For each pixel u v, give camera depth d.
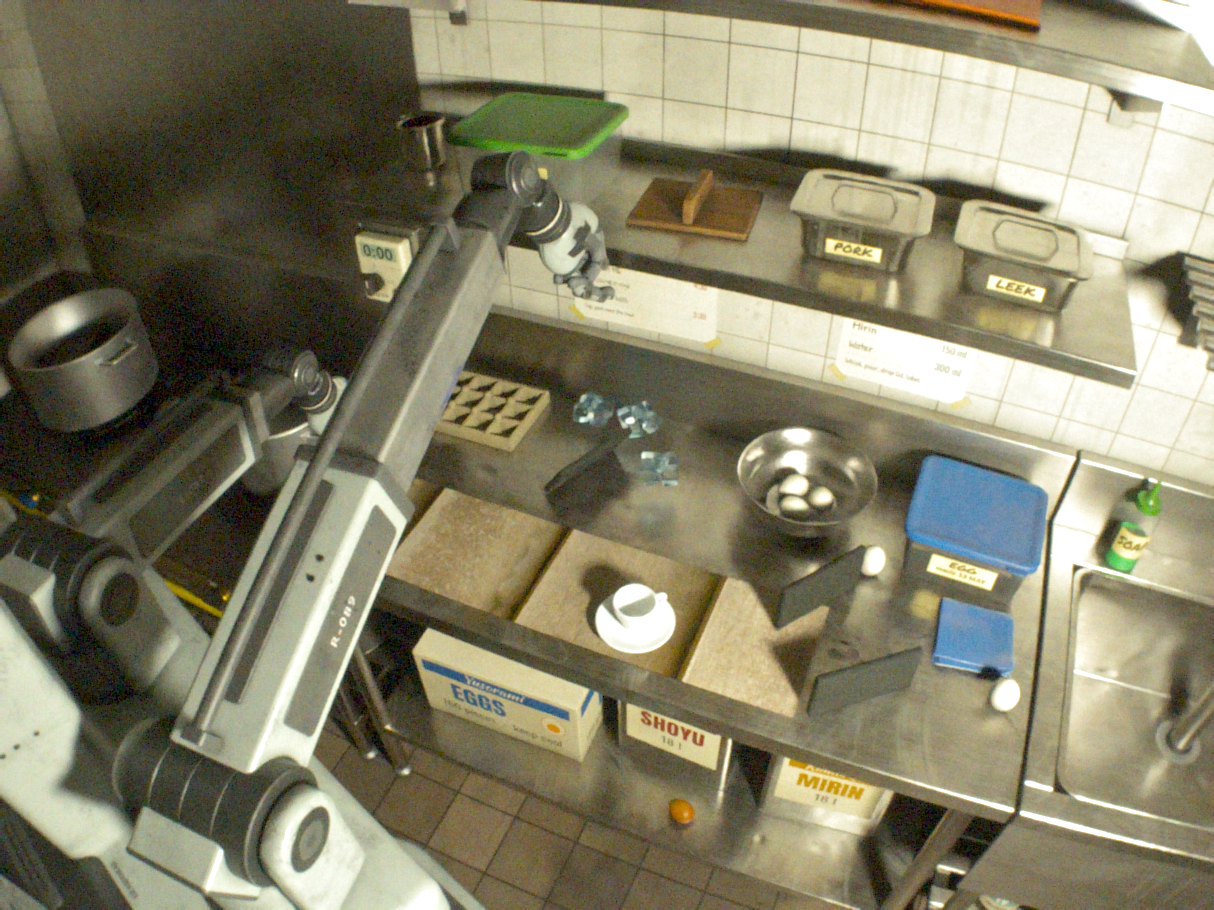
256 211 1.766
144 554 0.849
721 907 1.687
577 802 1.645
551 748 1.722
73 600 0.730
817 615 1.283
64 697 0.616
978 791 1.054
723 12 0.857
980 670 1.187
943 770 1.081
